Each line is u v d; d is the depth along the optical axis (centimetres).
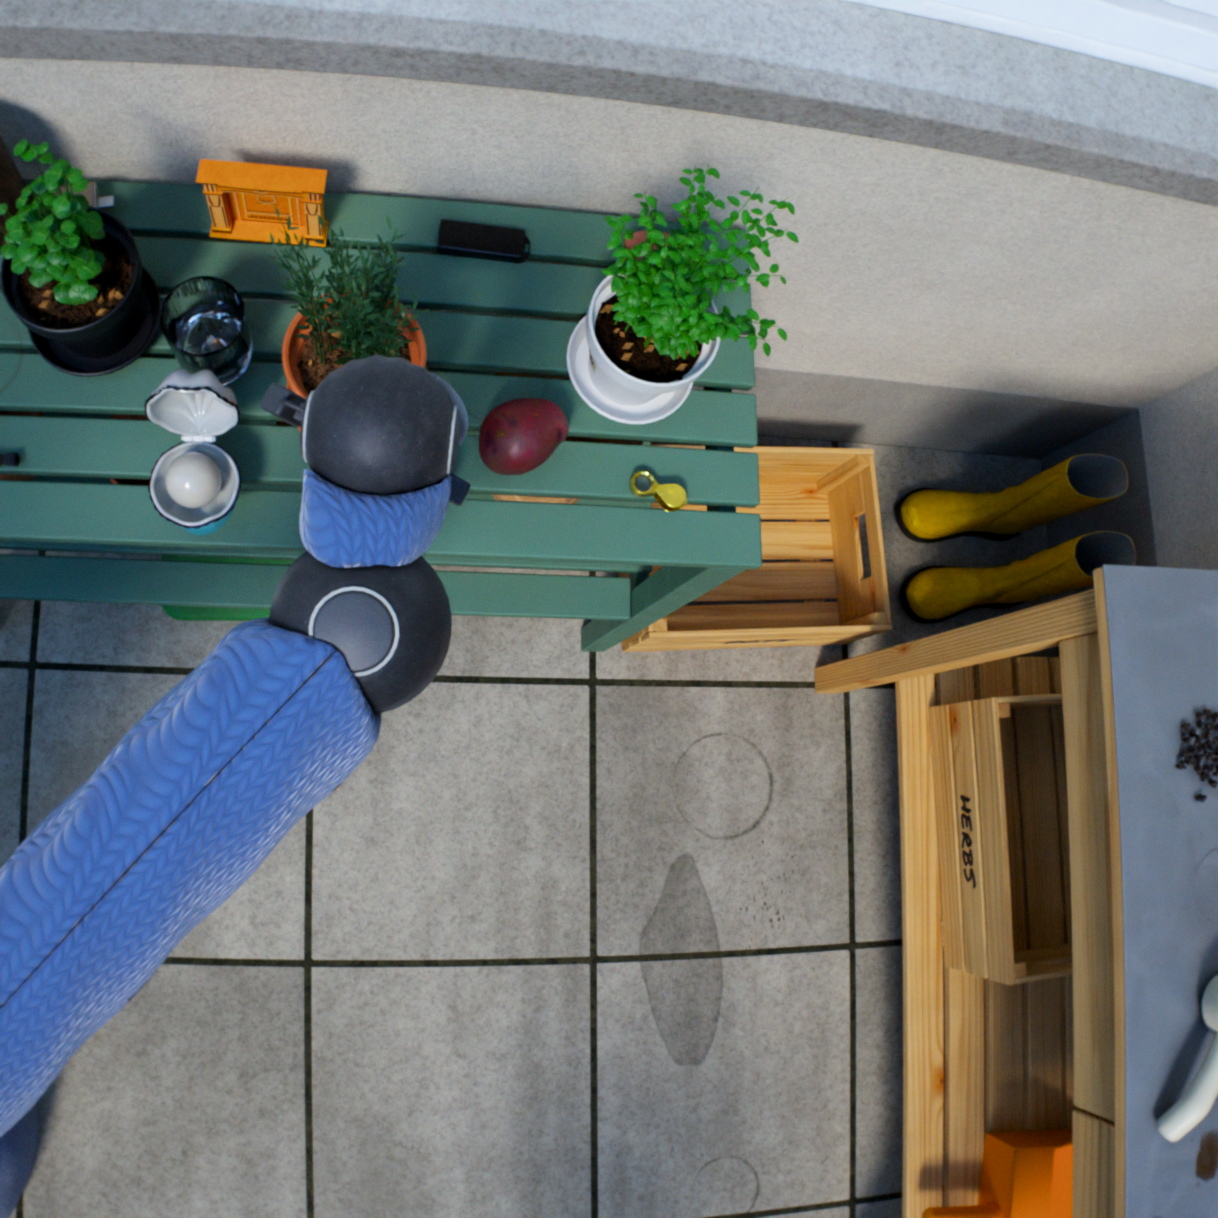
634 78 85.8
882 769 182.8
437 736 168.6
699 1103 165.4
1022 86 93.4
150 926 46.4
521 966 164.3
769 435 190.2
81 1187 143.7
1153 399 168.7
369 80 90.8
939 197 110.2
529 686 173.1
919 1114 150.0
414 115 96.4
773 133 99.6
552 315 109.5
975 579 185.1
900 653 152.7
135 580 129.2
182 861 46.2
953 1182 148.9
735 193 110.8
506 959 164.0
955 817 153.7
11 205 92.5
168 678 161.6
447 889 164.3
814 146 101.6
